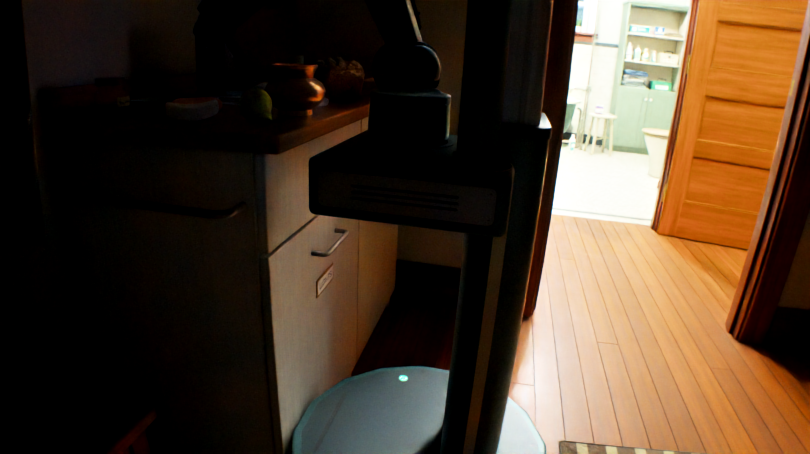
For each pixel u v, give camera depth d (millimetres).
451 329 1826
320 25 1760
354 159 618
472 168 570
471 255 693
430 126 707
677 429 1313
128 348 950
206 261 826
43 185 823
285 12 1691
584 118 5561
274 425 924
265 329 848
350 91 1259
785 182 1556
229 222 789
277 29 1653
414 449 936
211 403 942
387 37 841
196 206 794
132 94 1004
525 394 1474
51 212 848
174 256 840
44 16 768
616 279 2297
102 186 829
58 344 890
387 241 1694
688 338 1793
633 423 1344
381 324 1839
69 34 828
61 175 862
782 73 2399
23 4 723
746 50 2443
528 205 649
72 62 847
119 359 969
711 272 2411
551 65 1610
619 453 1226
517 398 1455
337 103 1151
